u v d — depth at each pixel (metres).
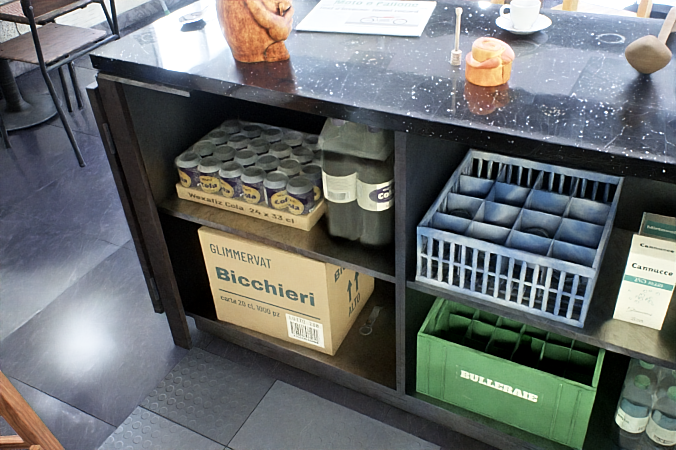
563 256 1.332
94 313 2.132
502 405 1.542
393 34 1.459
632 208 1.511
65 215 2.600
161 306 1.968
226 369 1.908
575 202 1.442
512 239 1.366
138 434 1.745
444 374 1.572
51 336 2.058
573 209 1.453
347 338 1.819
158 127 1.661
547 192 1.459
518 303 1.336
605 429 1.551
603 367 1.700
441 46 1.395
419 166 1.333
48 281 2.275
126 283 2.245
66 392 1.874
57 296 2.209
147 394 1.851
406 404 1.742
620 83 1.202
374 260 1.497
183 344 1.970
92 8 4.120
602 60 1.289
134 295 2.192
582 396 1.411
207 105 1.813
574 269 1.228
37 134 3.175
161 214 1.751
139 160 1.590
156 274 1.826
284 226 1.622
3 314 2.152
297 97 1.241
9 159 2.988
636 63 1.188
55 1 2.615
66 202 2.676
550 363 1.698
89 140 3.103
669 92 1.162
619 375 1.677
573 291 1.257
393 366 1.730
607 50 1.327
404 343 1.550
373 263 1.488
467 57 1.237
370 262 1.491
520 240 1.358
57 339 2.046
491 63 1.196
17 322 2.118
